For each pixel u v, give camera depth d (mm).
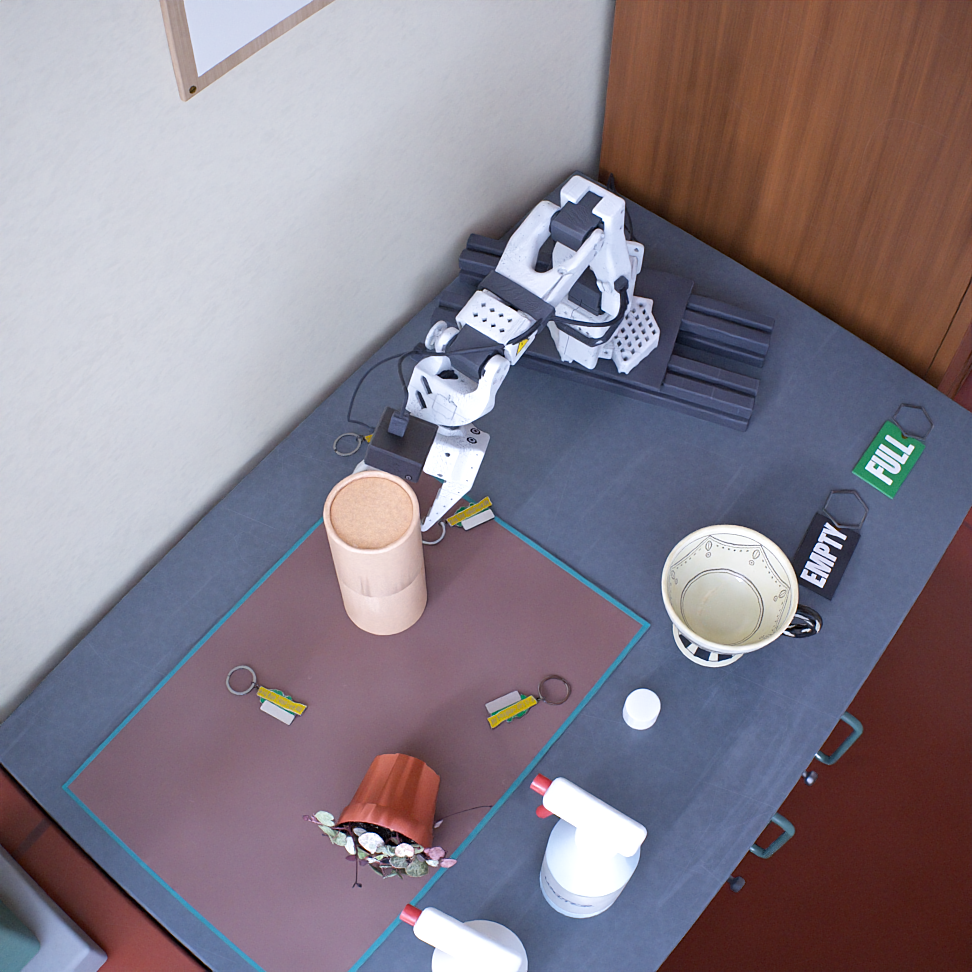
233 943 890
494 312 876
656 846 943
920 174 1042
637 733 993
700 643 945
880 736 1834
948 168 1010
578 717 1001
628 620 1042
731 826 951
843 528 1092
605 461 1130
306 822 946
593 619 1043
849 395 1174
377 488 928
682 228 1346
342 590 994
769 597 996
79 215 746
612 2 1182
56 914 880
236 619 1038
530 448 1136
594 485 1116
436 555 1073
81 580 1006
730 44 1085
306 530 1088
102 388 881
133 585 1087
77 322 810
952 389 1744
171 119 764
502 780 968
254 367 1051
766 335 1160
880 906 1686
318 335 1112
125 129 732
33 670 1015
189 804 950
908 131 1013
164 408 969
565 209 908
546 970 889
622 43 1183
